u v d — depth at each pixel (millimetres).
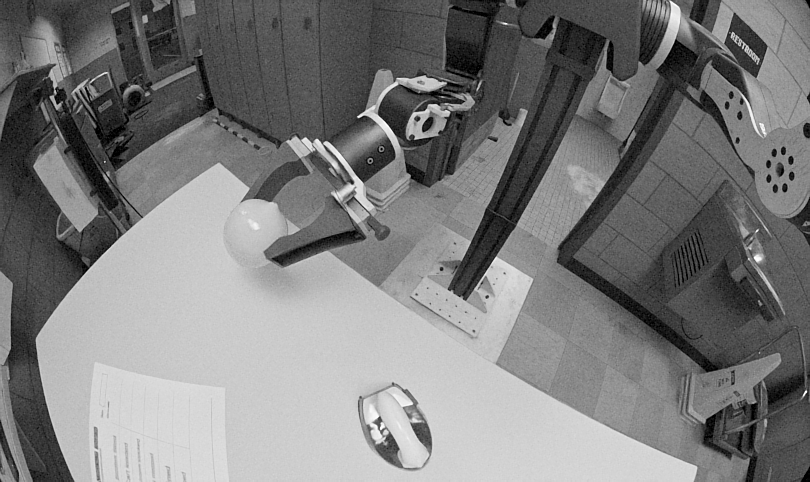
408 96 237
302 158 251
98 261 295
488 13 274
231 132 1953
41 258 445
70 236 701
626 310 1232
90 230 832
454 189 1716
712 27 250
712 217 573
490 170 1910
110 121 1841
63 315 204
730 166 476
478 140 1956
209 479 161
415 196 1633
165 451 163
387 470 211
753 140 62
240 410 227
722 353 761
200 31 1433
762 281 285
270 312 311
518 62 2209
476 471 212
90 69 1847
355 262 1294
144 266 315
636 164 823
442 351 305
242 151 1807
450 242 819
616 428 794
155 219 378
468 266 592
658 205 834
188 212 398
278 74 1263
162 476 138
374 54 1273
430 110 237
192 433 192
